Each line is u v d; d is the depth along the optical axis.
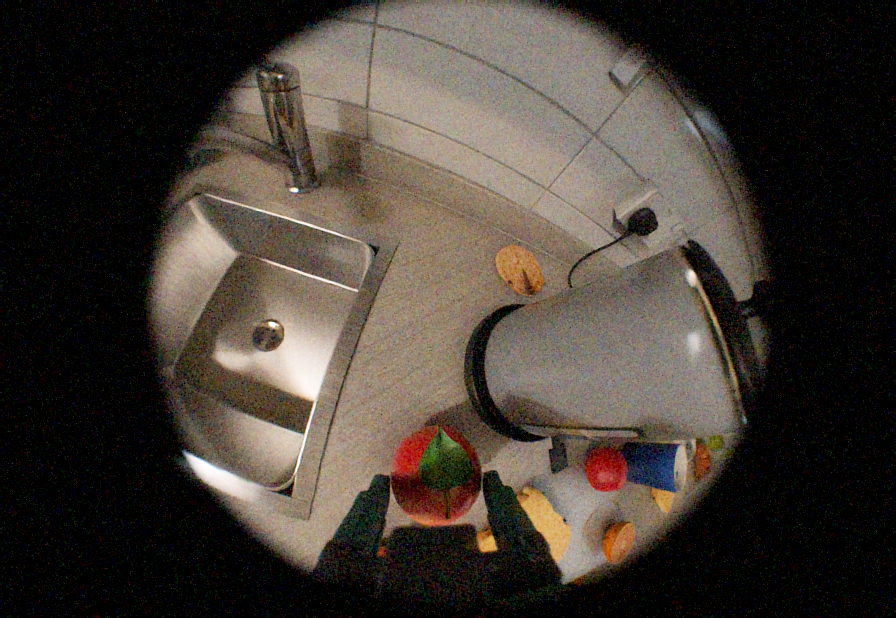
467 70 0.156
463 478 0.113
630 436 0.086
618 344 0.086
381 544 0.118
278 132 0.148
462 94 0.181
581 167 0.231
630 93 0.135
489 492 0.101
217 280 0.242
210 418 0.145
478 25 0.114
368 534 0.063
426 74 0.163
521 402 0.149
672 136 0.152
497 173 0.269
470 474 0.114
